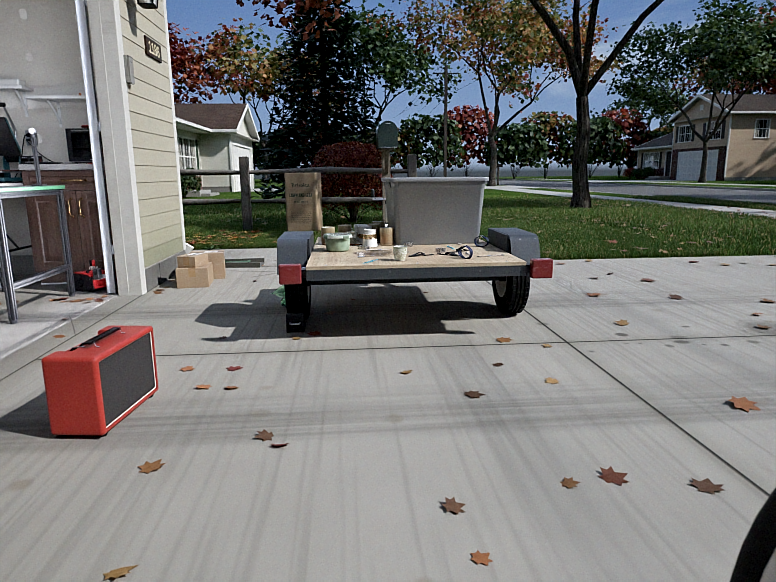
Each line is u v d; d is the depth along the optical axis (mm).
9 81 4271
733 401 1949
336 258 2817
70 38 4372
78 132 4180
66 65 4407
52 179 4045
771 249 5496
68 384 1703
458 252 2802
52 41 4366
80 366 1690
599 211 10015
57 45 4374
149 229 4007
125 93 3628
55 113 4415
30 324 3104
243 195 7657
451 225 3304
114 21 3494
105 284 3979
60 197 3680
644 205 12182
